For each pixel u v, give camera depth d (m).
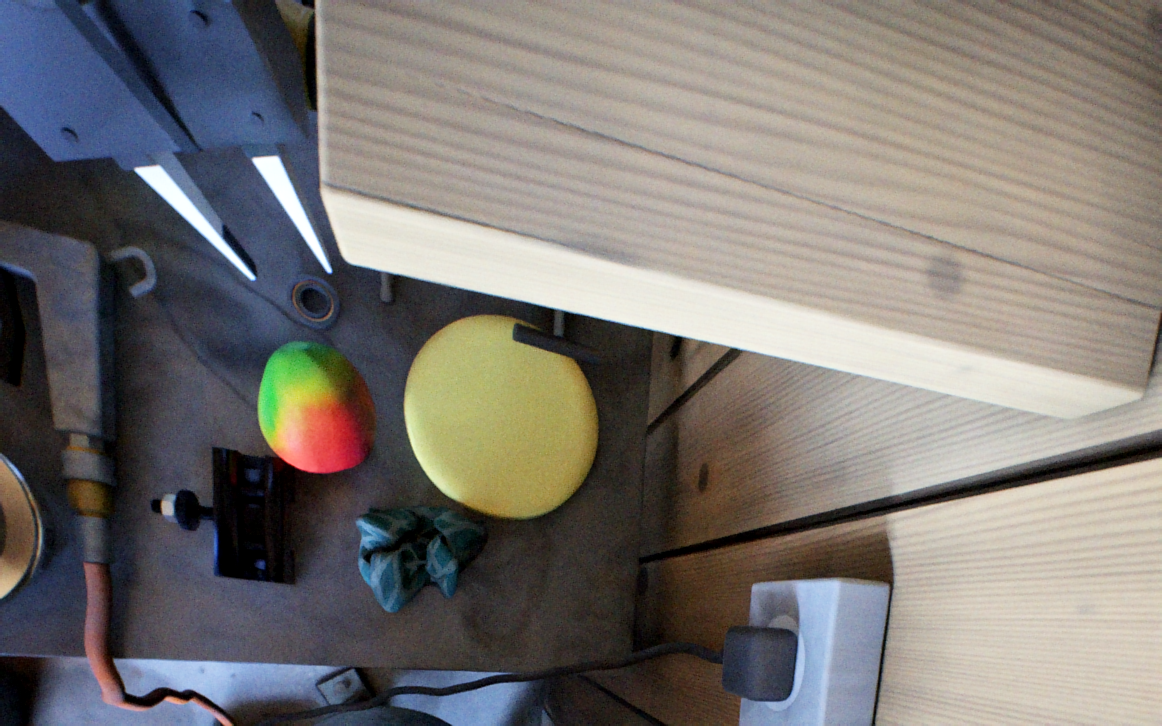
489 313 0.486
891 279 0.143
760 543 0.398
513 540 0.525
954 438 0.245
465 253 0.124
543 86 0.116
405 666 0.518
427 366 0.458
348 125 0.108
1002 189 0.147
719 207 0.129
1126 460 0.181
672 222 0.127
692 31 0.121
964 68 0.139
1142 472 0.175
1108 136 0.153
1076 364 0.163
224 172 0.422
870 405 0.296
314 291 0.449
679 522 0.554
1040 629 0.205
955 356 0.155
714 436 0.479
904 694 0.268
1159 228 0.163
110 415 0.421
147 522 0.447
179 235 0.422
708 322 0.146
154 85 0.284
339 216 0.114
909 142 0.138
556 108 0.117
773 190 0.132
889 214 0.140
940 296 0.148
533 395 0.483
